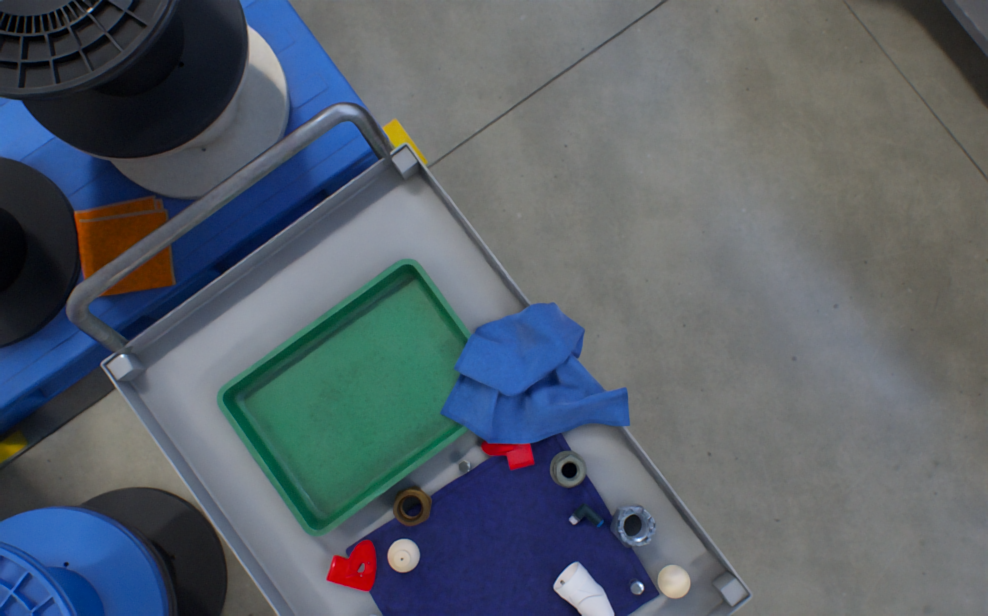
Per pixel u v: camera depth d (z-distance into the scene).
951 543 1.735
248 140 1.635
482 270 1.017
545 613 0.972
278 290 1.013
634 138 1.818
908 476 1.748
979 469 1.750
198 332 1.008
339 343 1.005
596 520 0.971
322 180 1.656
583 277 1.787
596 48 1.841
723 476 1.747
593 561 0.979
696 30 1.844
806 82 1.833
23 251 1.601
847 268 1.792
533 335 0.973
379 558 0.978
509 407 0.977
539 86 1.829
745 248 1.795
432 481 0.991
